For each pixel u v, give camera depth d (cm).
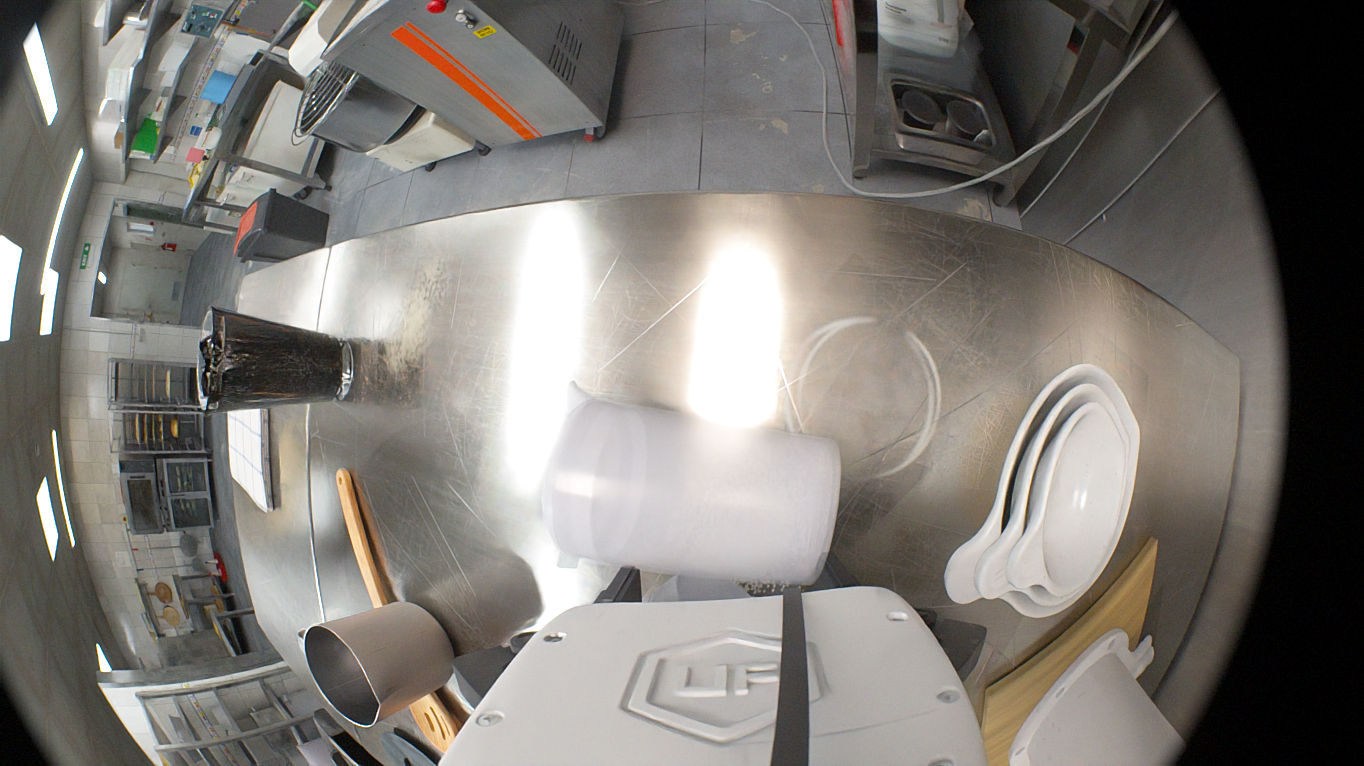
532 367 26.1
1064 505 10.2
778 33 94.5
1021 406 14.1
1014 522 9.7
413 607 29.2
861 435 18.2
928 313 16.8
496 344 27.4
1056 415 9.2
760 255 20.5
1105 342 10.6
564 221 25.5
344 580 36.5
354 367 34.9
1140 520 7.0
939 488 16.2
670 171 109.8
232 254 312.8
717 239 21.5
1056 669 8.6
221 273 336.0
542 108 99.3
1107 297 10.3
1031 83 35.2
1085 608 9.2
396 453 31.7
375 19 53.8
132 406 237.3
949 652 7.2
